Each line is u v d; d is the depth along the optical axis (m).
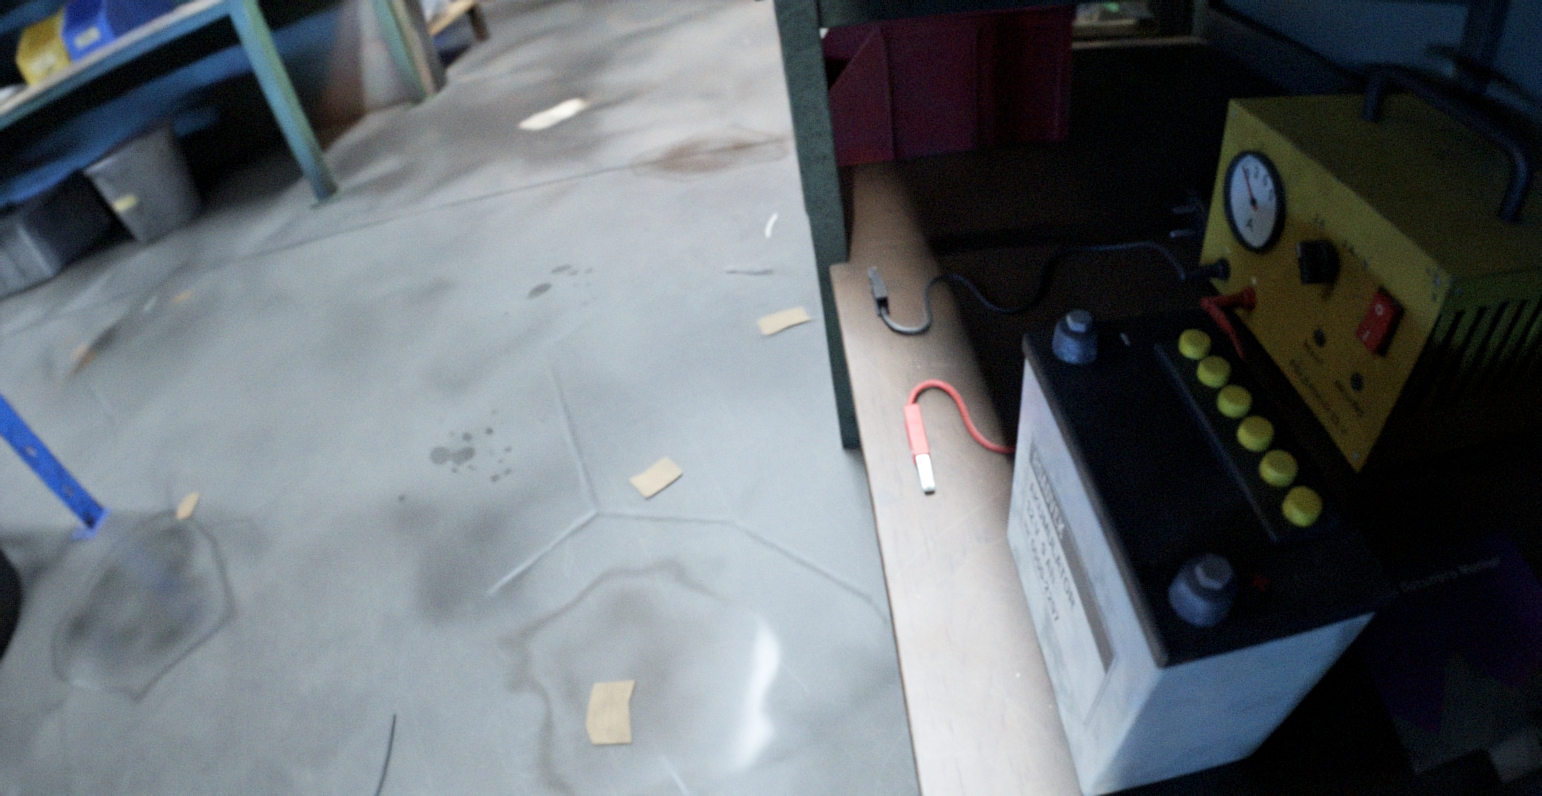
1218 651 0.172
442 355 0.903
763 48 1.690
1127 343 0.258
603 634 0.571
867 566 0.588
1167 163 0.617
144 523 0.740
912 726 0.291
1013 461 0.390
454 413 0.810
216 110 1.846
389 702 0.538
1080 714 0.250
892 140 0.665
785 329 0.837
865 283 0.533
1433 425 0.312
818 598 0.572
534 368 0.851
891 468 0.400
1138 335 0.261
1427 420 0.308
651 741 0.497
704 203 1.101
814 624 0.555
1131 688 0.197
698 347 0.835
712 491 0.671
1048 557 0.278
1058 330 0.255
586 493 0.690
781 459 0.689
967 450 0.401
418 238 1.187
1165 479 0.211
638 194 1.161
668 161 1.240
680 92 1.523
